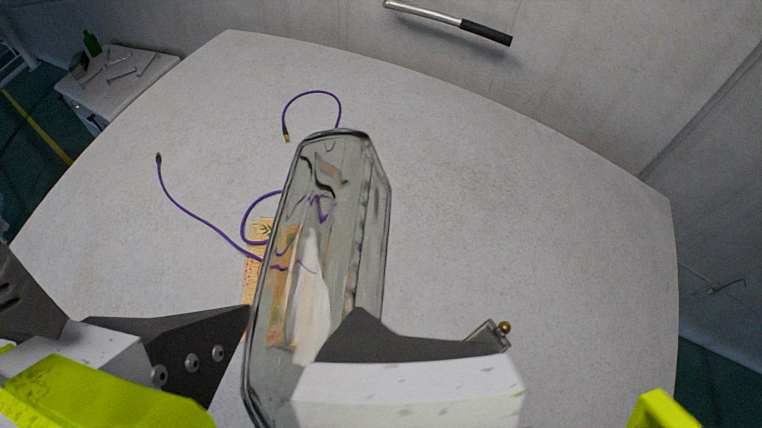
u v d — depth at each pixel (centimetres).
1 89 221.4
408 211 45.6
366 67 63.6
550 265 42.4
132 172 46.3
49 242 37.1
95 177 45.2
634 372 33.3
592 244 44.7
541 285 40.7
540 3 49.8
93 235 39.1
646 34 41.4
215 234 41.6
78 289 34.0
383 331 7.6
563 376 33.8
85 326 5.6
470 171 50.3
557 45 55.5
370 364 5.2
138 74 109.4
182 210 42.8
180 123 52.9
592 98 60.6
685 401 99.4
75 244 37.8
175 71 62.8
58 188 43.2
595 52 51.5
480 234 44.4
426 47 73.0
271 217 42.2
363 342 6.7
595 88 58.2
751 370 102.5
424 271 41.1
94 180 44.8
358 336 7.2
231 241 40.3
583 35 50.2
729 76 34.8
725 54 32.7
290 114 54.6
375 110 56.2
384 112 56.1
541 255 43.2
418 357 5.7
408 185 47.9
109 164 47.0
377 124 54.3
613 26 44.7
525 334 37.0
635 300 39.6
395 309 38.3
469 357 5.4
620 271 42.3
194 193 44.8
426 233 44.0
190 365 7.1
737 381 100.3
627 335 36.5
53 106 192.1
